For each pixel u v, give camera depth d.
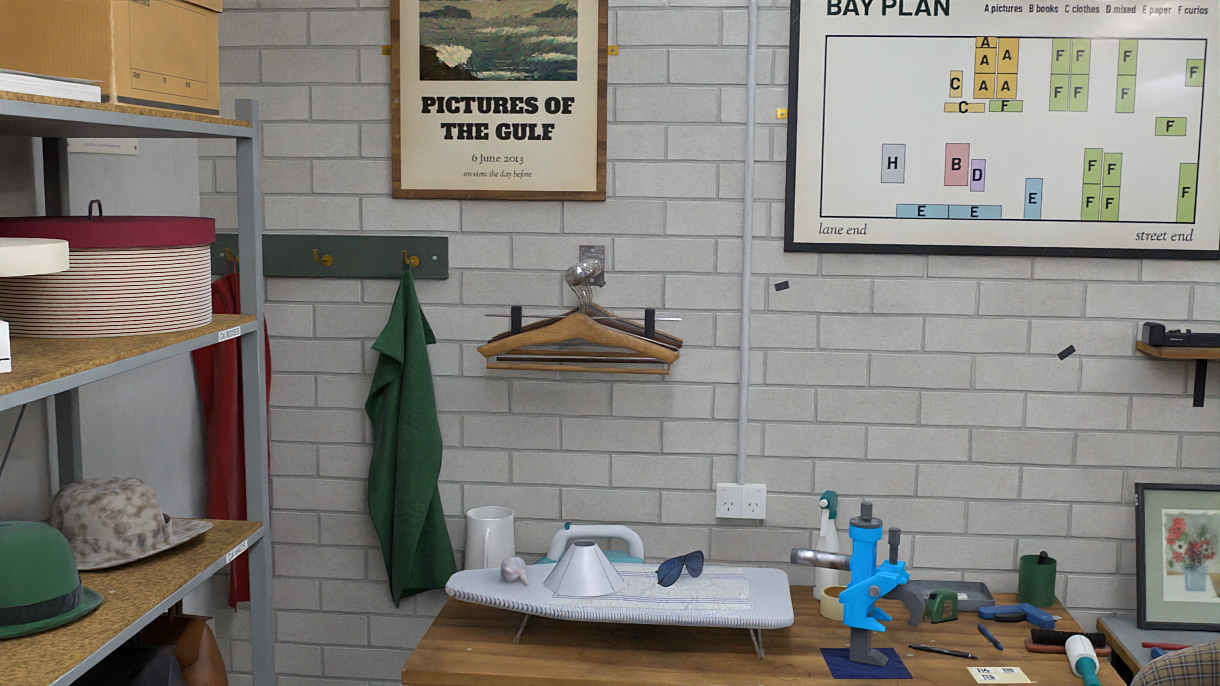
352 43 2.808
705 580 2.565
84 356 1.629
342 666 3.018
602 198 2.790
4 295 1.822
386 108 2.821
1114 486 2.787
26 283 1.805
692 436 2.860
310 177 2.859
